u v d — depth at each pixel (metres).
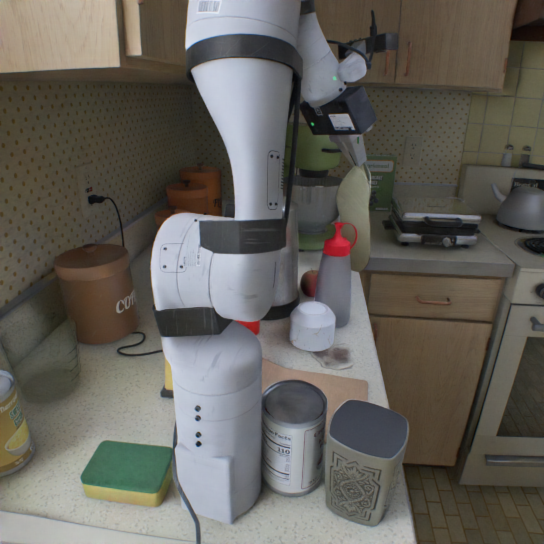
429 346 1.338
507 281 1.243
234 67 0.314
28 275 0.768
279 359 0.745
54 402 0.634
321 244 1.253
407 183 1.726
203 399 0.398
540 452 1.413
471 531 1.390
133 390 0.664
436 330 1.313
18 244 0.735
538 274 1.171
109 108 1.033
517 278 1.182
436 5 1.208
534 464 1.406
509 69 1.530
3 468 0.498
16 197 0.721
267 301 0.370
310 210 1.224
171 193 1.239
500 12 1.195
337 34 1.272
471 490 1.550
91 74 0.566
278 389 0.504
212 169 1.430
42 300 0.782
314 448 0.472
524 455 1.424
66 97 0.846
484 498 1.513
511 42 1.492
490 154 1.660
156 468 0.488
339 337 0.816
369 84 1.336
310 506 0.481
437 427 1.462
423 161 1.706
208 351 0.395
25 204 0.747
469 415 1.467
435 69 1.280
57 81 0.809
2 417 0.480
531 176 1.616
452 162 1.695
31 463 0.524
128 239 1.138
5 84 0.665
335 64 0.672
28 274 0.768
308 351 0.770
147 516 0.464
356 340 0.807
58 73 0.497
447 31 1.233
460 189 1.695
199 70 0.329
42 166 0.788
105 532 0.430
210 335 0.409
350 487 0.438
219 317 0.367
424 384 1.397
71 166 0.886
